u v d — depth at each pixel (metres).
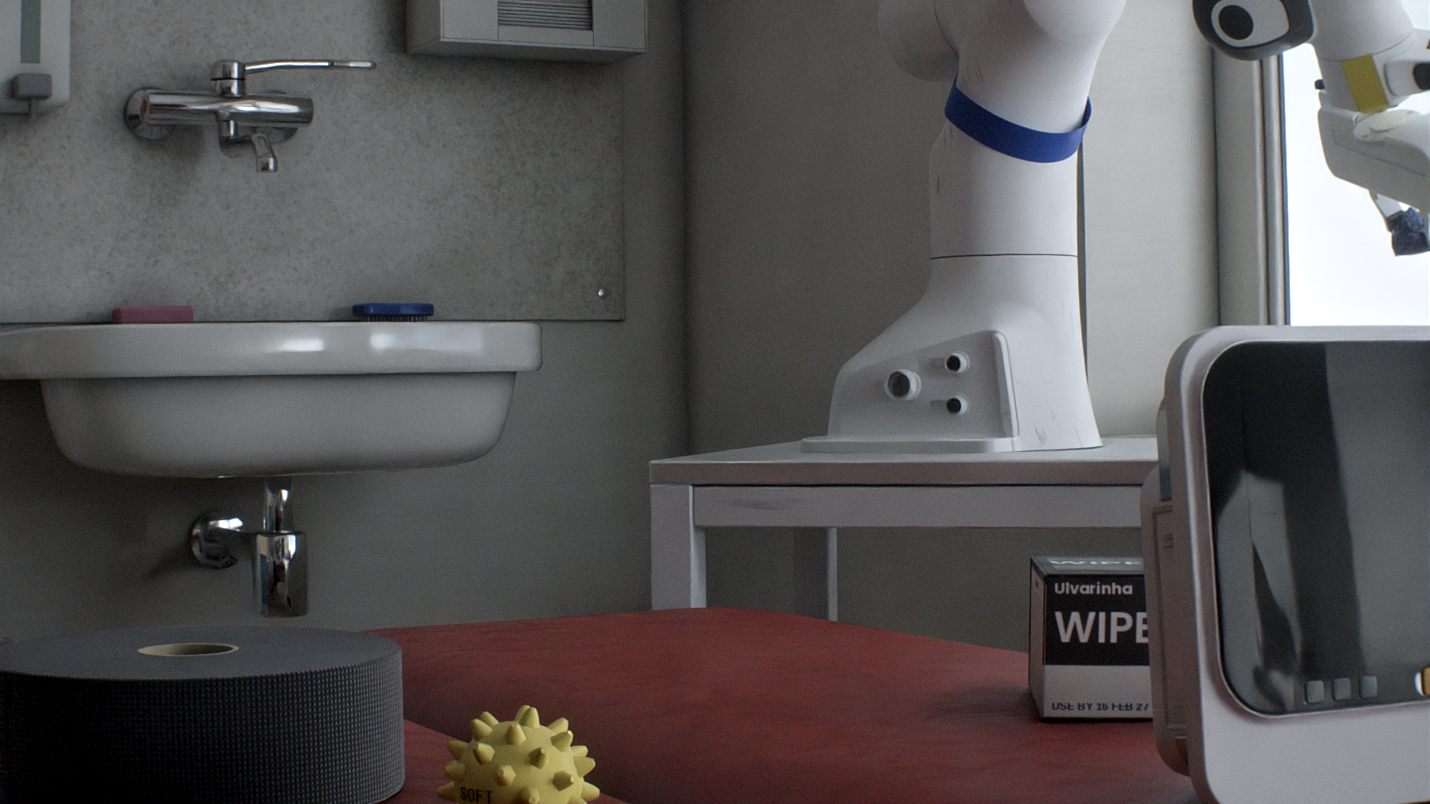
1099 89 2.086
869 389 1.606
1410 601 0.707
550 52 2.618
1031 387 1.562
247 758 0.710
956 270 1.589
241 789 0.709
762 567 2.631
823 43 2.488
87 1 2.423
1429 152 1.747
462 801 0.654
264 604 2.263
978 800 0.762
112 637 0.816
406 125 2.607
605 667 1.114
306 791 0.722
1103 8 1.518
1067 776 0.788
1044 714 0.900
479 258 2.652
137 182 2.452
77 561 2.425
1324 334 0.715
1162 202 2.123
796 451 1.632
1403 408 0.716
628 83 2.755
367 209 2.584
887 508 1.453
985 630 2.230
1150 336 2.115
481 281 2.653
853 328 2.444
